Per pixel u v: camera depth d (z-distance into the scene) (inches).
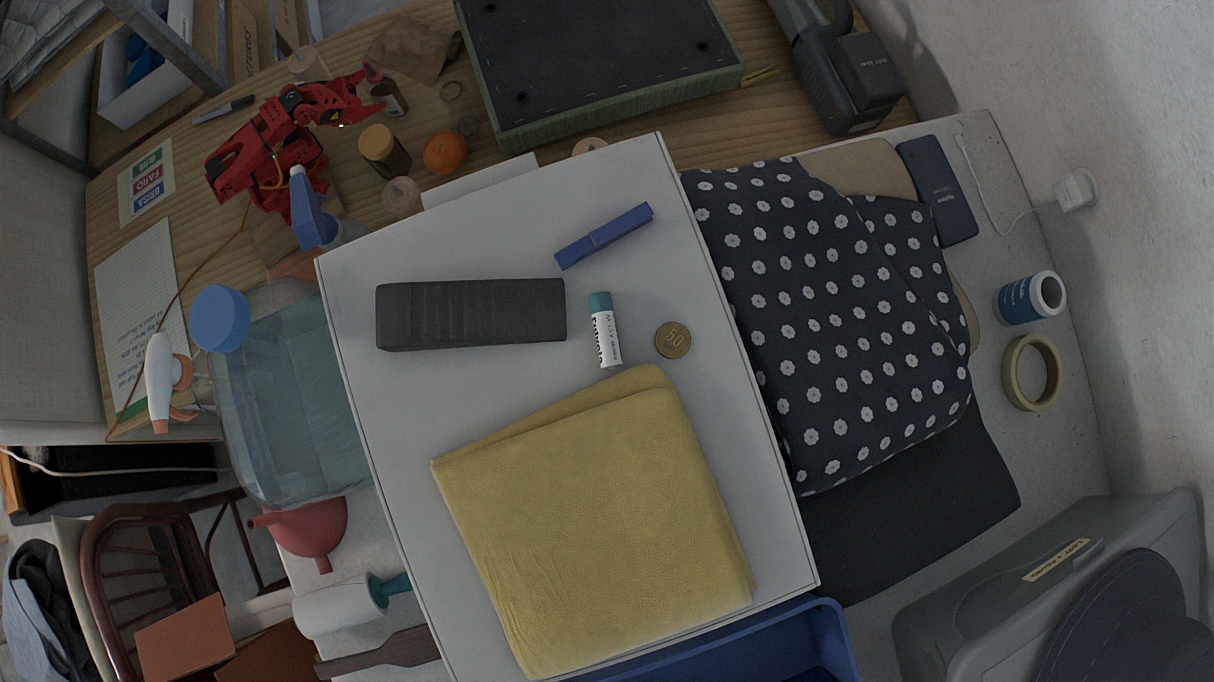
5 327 24.59
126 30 34.88
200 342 15.17
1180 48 13.37
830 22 31.96
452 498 15.86
